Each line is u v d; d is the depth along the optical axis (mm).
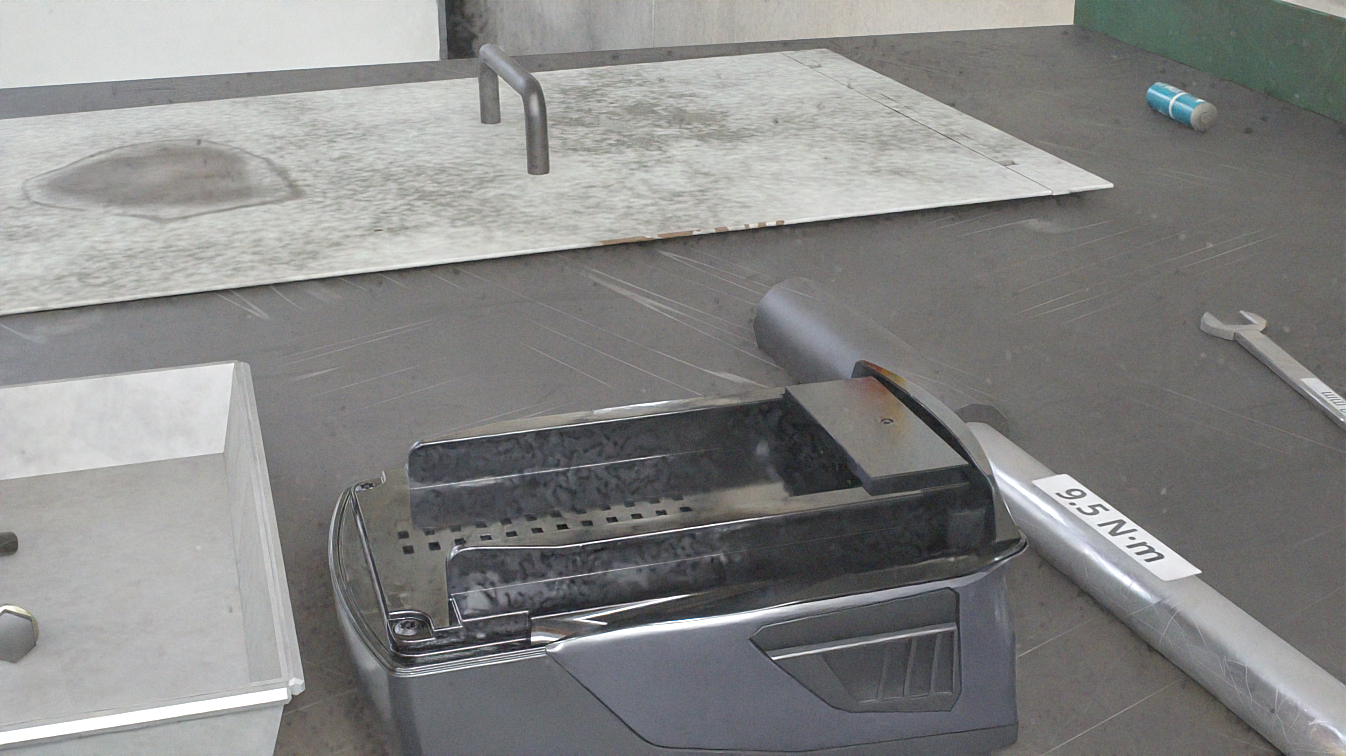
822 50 952
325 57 1411
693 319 558
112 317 565
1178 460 452
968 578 290
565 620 278
